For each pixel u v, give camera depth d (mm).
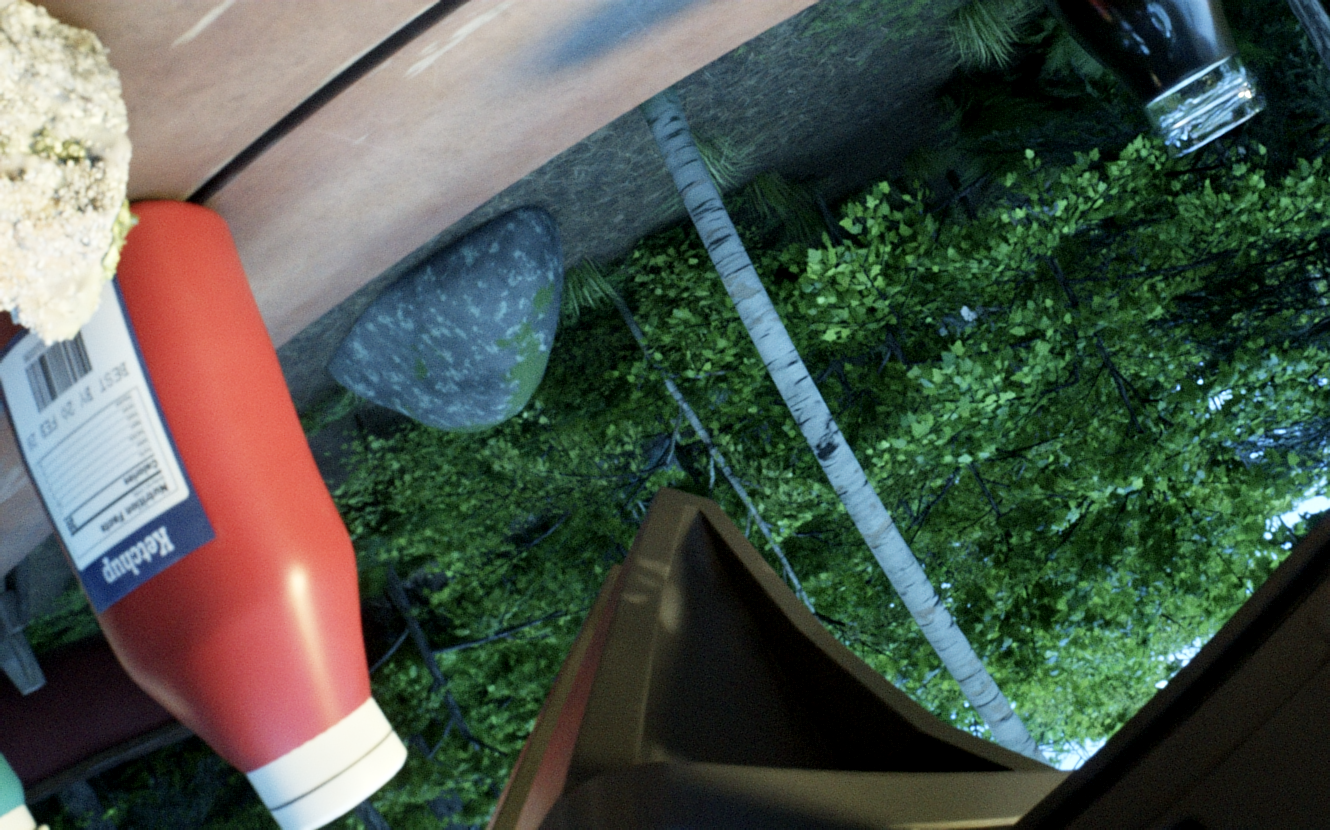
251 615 145
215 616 141
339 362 2474
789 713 87
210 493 148
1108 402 4506
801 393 1857
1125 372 5443
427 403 2521
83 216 96
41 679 963
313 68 170
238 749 137
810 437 1853
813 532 4635
